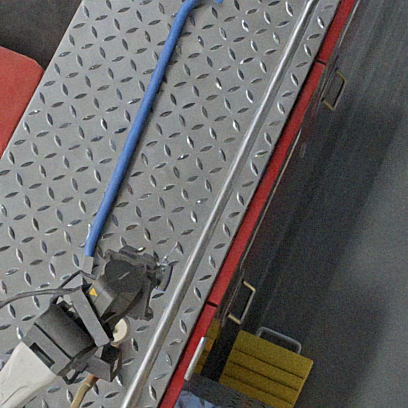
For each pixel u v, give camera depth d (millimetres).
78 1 2750
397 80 3186
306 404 2948
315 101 2278
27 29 2730
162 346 1964
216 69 2100
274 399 2852
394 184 3106
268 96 2000
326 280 3035
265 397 2857
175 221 2023
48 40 2722
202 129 2069
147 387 1946
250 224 2035
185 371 1965
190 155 2056
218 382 2882
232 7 2133
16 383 1454
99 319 1481
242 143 1982
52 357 1454
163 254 2007
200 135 2066
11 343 1965
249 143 1979
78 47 2111
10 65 2613
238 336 2804
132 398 1861
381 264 3047
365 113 3160
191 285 1993
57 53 2107
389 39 3219
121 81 2093
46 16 2739
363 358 2980
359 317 3009
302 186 3104
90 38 2116
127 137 2052
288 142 2076
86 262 1984
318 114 2641
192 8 2121
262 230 2365
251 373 2833
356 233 3069
